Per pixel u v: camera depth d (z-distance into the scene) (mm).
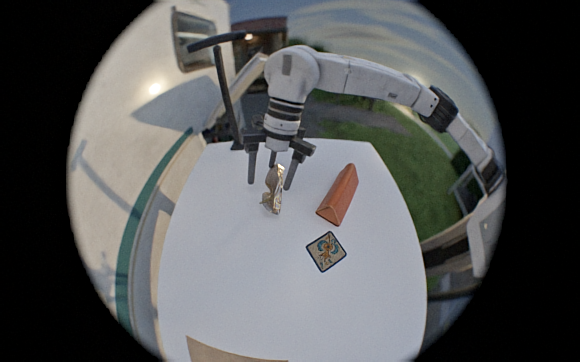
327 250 243
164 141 427
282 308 165
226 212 304
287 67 134
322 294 182
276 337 117
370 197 327
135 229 231
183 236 248
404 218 271
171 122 452
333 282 197
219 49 189
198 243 243
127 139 203
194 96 592
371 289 170
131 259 160
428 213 919
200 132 740
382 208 301
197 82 574
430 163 1558
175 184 529
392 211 292
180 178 573
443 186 1163
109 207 121
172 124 463
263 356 76
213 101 844
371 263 212
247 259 233
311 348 92
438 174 1360
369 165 413
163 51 191
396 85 126
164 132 416
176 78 379
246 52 2719
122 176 195
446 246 220
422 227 831
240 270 216
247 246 252
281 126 198
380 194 332
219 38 160
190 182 366
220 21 437
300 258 237
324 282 199
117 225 144
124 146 193
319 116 2312
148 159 335
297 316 153
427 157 1688
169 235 242
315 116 2303
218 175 384
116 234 128
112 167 143
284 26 1780
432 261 280
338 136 1838
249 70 483
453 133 113
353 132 1958
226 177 379
